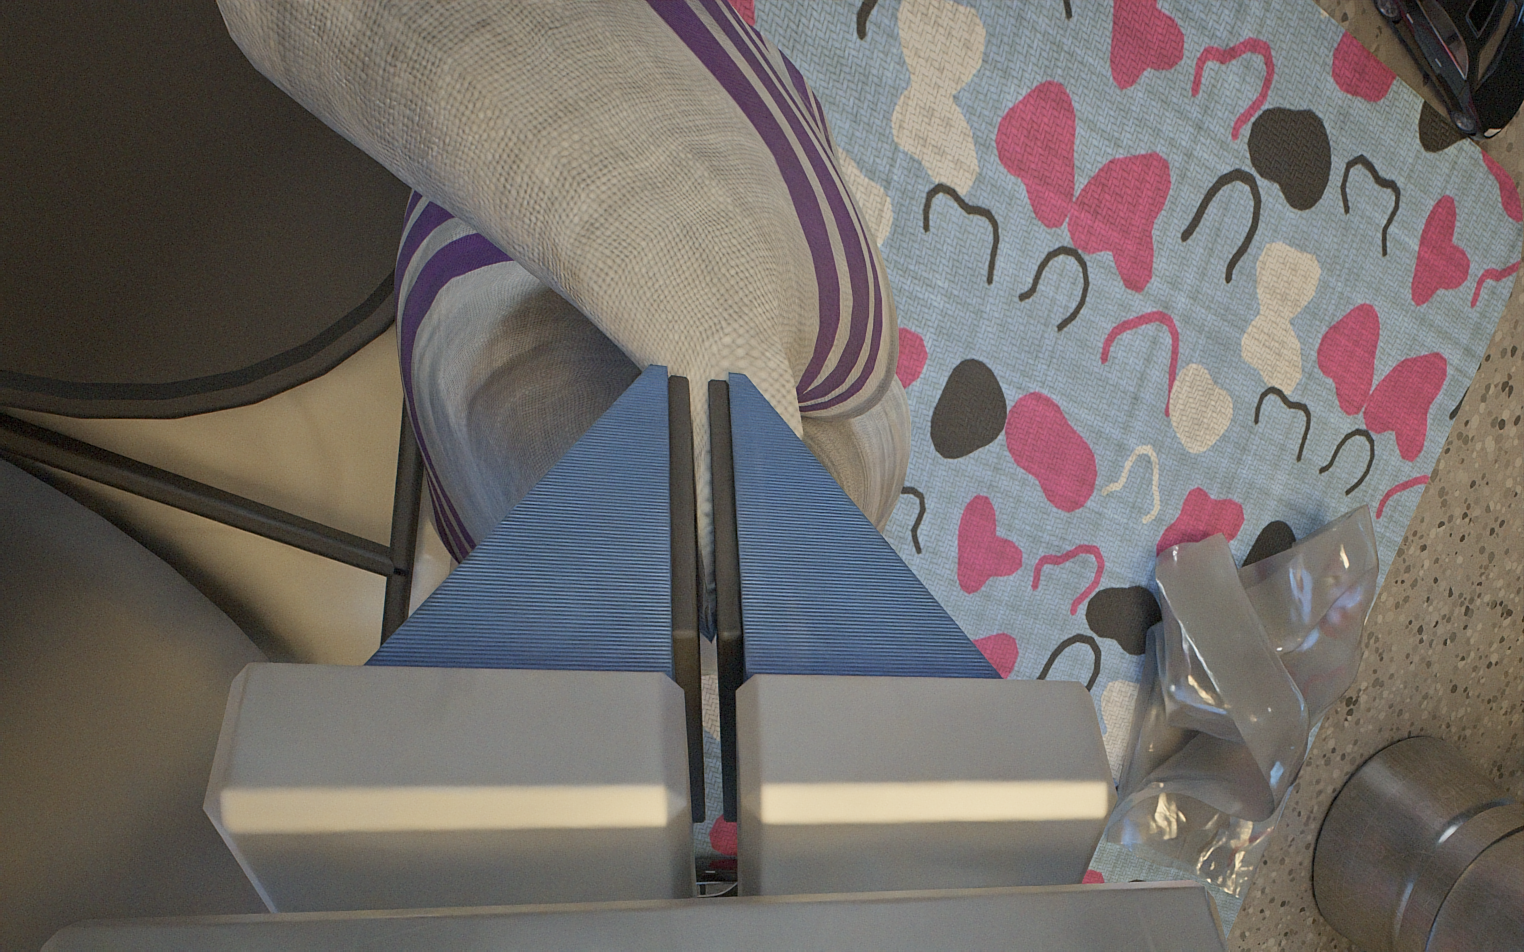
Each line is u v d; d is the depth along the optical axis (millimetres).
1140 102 330
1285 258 368
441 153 103
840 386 163
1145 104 331
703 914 64
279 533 292
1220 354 375
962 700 76
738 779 75
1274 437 397
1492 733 508
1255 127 345
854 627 83
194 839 228
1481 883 416
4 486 252
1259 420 392
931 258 330
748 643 80
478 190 103
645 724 69
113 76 242
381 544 310
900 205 320
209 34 243
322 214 263
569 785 65
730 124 114
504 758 65
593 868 69
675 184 102
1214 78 335
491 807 64
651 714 69
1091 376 363
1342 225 370
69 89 240
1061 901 70
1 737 196
